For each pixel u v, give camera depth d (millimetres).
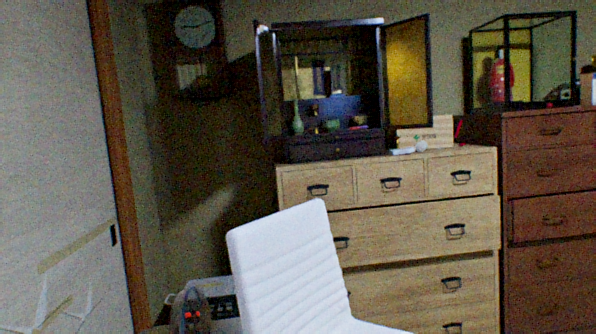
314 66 2010
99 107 1496
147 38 1937
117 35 1667
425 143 1752
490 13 2132
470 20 2123
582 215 1778
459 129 2102
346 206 1679
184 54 1846
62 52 1248
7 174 928
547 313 1863
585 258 1853
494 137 1791
